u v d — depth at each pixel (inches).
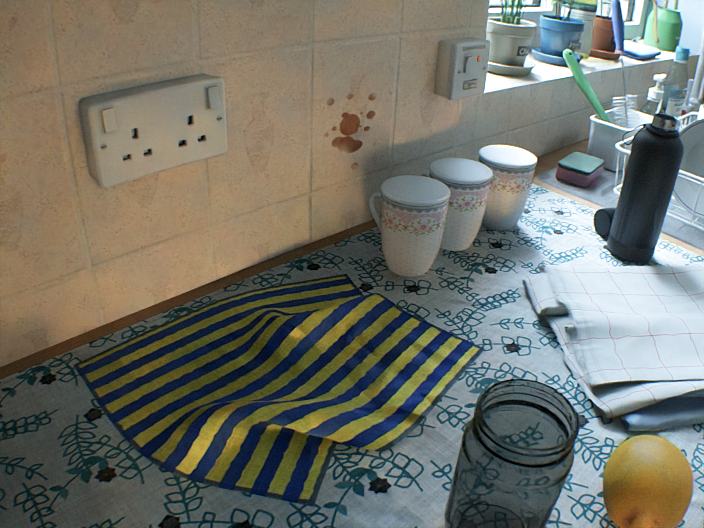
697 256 33.41
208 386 22.38
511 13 40.92
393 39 30.05
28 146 19.67
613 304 27.30
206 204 26.50
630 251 31.88
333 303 27.58
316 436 20.54
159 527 16.83
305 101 27.90
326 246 32.27
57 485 17.68
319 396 22.10
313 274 29.73
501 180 32.49
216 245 27.89
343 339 25.18
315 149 29.68
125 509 17.25
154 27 21.14
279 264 30.46
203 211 26.54
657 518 15.74
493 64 41.97
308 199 30.82
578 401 22.58
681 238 35.17
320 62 27.48
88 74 20.15
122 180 21.64
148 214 24.58
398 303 27.92
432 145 36.07
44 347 23.43
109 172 21.12
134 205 23.91
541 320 27.22
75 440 19.46
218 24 22.97
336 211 32.67
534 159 32.89
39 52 18.49
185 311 26.52
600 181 42.37
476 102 37.34
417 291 28.86
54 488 17.56
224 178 26.59
